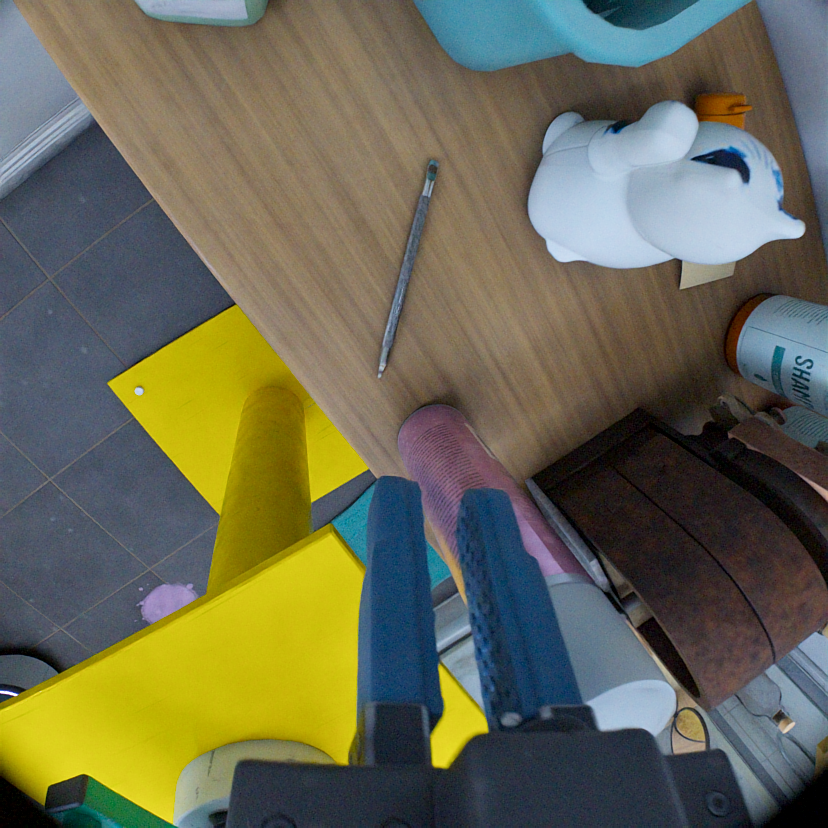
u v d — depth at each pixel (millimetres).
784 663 876
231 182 244
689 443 300
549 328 312
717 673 213
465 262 286
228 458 1148
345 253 268
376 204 264
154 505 1158
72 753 339
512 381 319
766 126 300
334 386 292
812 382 278
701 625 217
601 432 348
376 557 101
